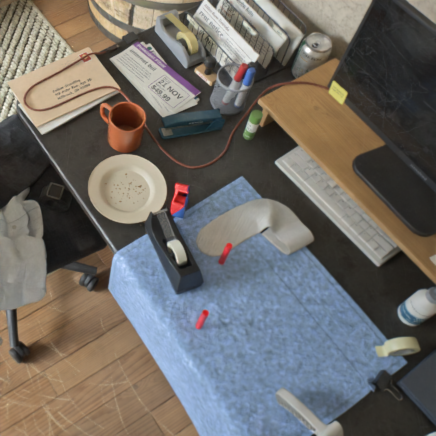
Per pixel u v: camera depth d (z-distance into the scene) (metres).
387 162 1.340
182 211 1.364
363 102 1.324
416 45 1.143
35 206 1.729
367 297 1.282
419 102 1.191
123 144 1.458
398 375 1.196
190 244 1.352
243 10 1.642
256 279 1.305
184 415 1.838
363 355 1.214
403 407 1.164
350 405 1.165
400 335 1.237
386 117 1.283
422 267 1.228
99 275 2.085
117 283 1.418
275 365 1.208
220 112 1.547
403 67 1.190
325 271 1.311
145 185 1.436
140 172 1.452
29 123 1.549
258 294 1.287
